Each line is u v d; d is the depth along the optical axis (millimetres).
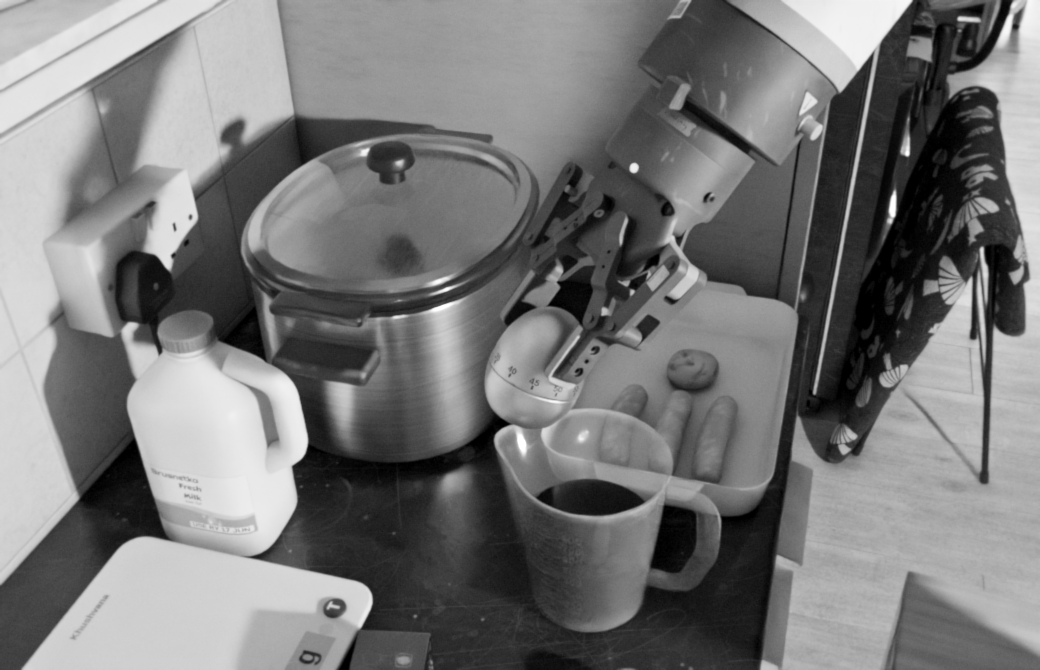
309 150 1209
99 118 870
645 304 567
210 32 1002
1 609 822
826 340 2250
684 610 810
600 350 603
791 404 1012
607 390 1029
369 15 1091
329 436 925
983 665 800
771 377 1042
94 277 830
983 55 3077
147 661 758
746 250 1116
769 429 973
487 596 824
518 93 1092
